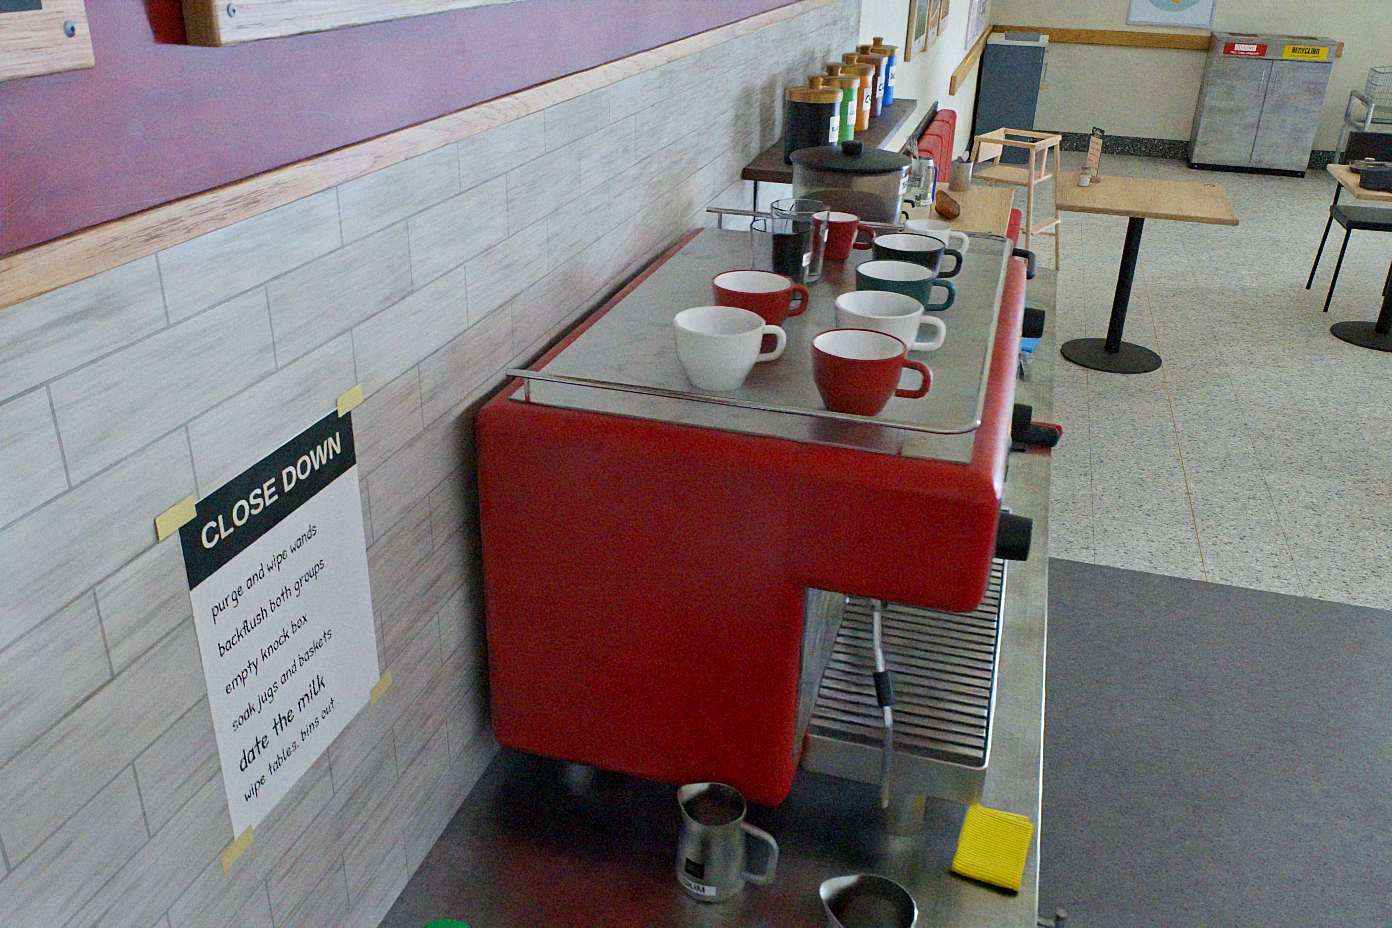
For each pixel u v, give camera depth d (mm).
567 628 1169
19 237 602
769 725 1148
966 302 1421
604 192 1438
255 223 792
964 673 1333
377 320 964
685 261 1552
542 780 1322
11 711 648
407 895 1165
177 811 803
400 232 979
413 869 1187
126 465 707
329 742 985
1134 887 2420
